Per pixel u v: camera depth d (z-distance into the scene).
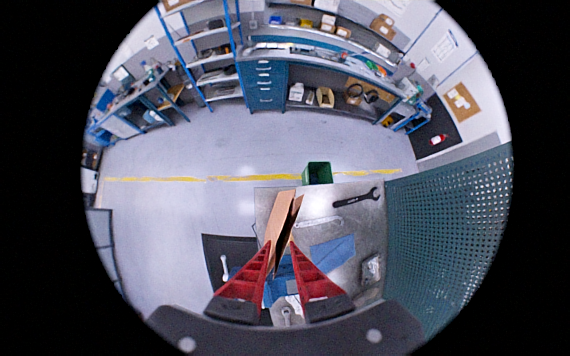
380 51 0.799
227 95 1.266
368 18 0.492
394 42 0.667
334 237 0.444
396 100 1.349
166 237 0.842
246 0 0.338
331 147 1.613
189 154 1.229
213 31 0.426
